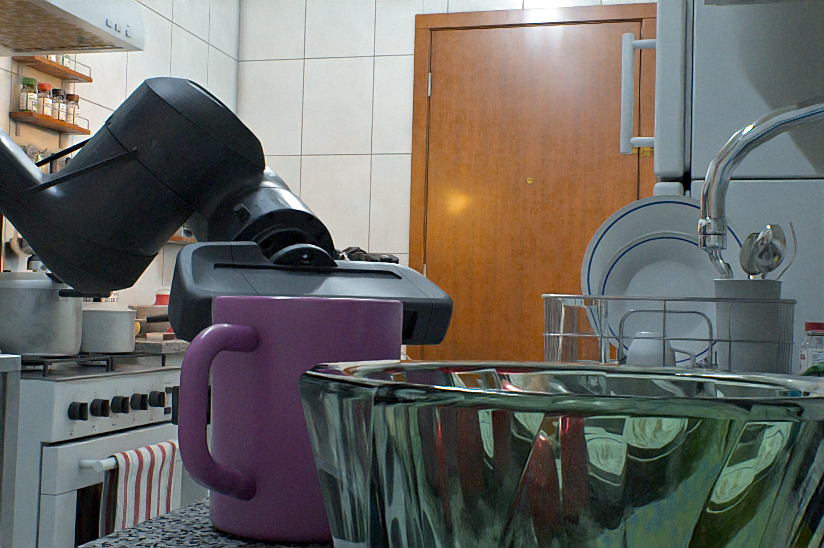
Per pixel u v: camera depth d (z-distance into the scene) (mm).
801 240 1748
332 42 4222
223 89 4189
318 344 392
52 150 3050
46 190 759
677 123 1809
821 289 1736
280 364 392
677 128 1809
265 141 4274
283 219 761
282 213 759
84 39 2527
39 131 2987
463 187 4053
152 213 769
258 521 392
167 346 2605
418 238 4075
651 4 3892
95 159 762
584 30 3964
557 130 3970
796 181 1755
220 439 406
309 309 392
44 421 1995
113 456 2112
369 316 402
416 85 4109
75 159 777
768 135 876
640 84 3899
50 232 754
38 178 762
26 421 2005
